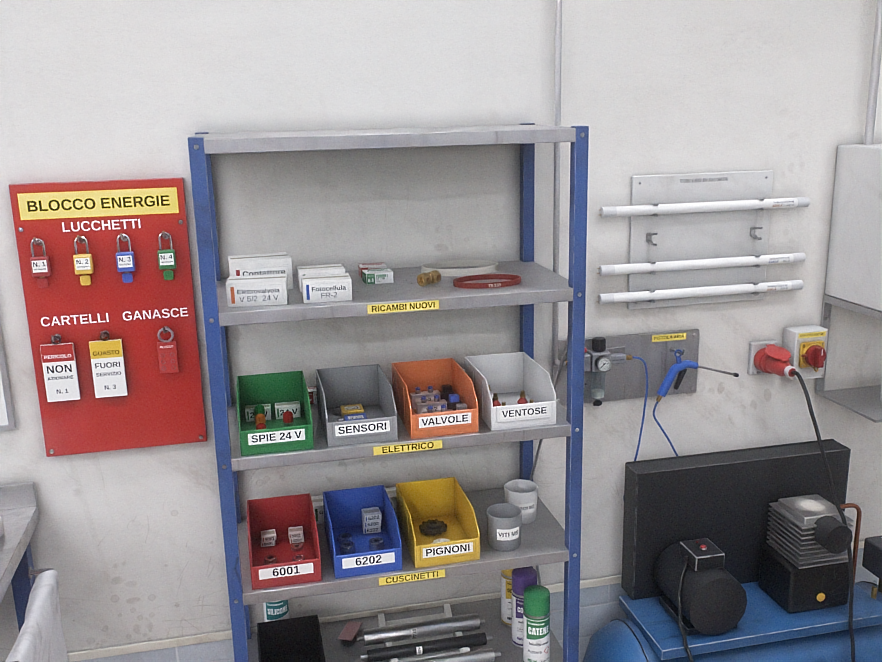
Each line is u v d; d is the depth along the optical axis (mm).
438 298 1845
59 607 2012
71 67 1933
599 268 2281
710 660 2252
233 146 1684
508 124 2175
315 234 2135
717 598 2216
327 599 2373
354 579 1956
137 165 2010
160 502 2208
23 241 1976
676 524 2388
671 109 2259
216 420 1801
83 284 1997
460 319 2268
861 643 2330
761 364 2438
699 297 2390
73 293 2026
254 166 2067
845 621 2300
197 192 1688
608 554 2535
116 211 2004
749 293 2421
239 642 1930
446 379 2153
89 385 2082
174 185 2018
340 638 2282
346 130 2019
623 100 2225
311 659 2215
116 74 1956
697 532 2409
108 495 2175
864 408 2397
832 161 2395
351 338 2216
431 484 2211
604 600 2562
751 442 2551
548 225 2260
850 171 2337
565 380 2361
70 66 1932
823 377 2539
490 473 2391
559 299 1905
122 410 2113
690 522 2396
